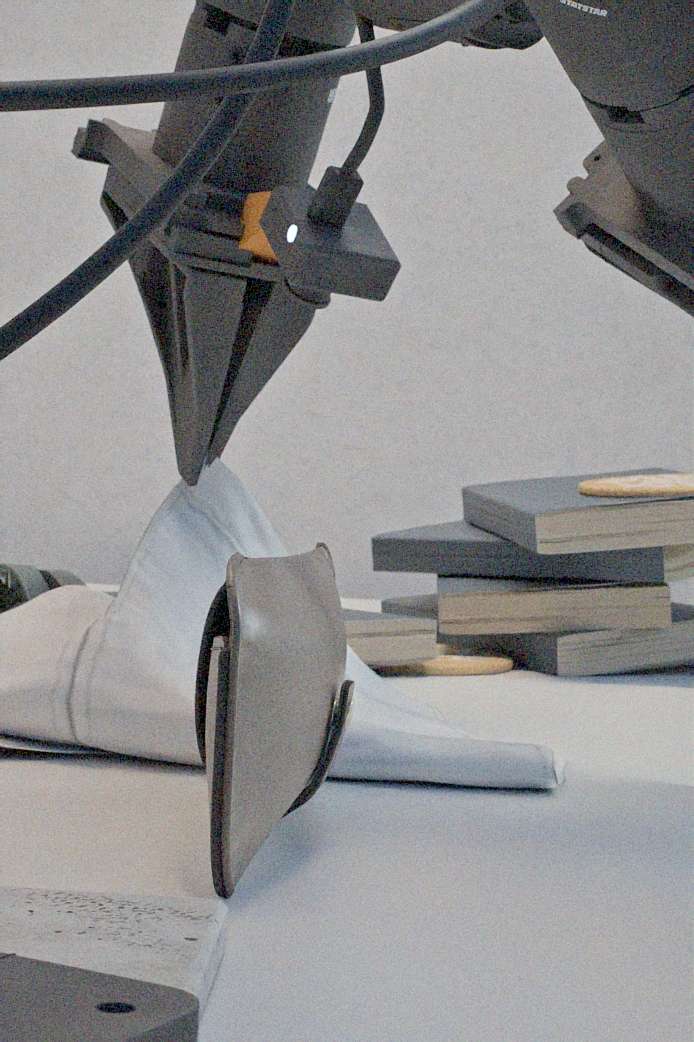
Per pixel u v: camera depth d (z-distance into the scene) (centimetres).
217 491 72.2
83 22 137.8
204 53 69.1
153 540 70.4
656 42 54.9
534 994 40.0
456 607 96.2
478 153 138.6
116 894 41.7
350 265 64.0
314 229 63.9
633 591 95.8
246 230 68.1
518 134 138.6
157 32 138.0
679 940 45.1
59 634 72.5
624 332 139.3
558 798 62.2
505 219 138.9
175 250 67.7
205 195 68.1
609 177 64.1
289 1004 38.3
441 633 104.5
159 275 74.1
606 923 46.3
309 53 69.5
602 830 57.5
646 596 95.8
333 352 139.0
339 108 138.4
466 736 72.7
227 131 37.6
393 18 61.0
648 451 139.6
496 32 59.5
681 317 139.3
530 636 96.7
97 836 52.8
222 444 71.7
